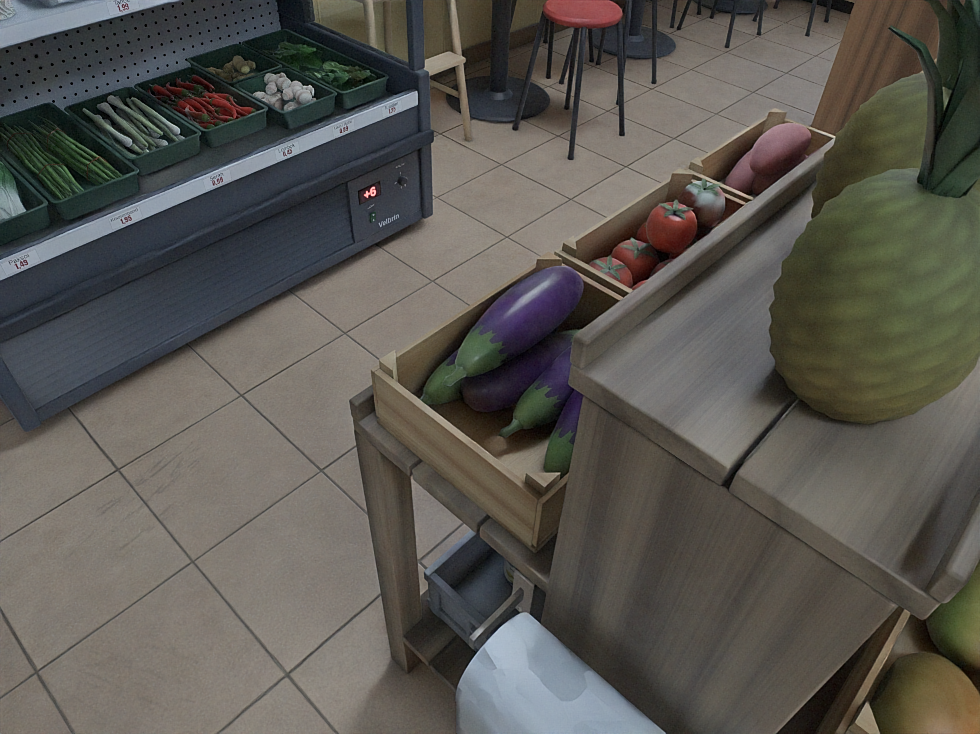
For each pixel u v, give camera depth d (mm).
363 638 1291
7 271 1349
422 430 721
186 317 1740
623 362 474
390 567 985
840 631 417
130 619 1298
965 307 345
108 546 1403
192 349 1810
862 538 382
